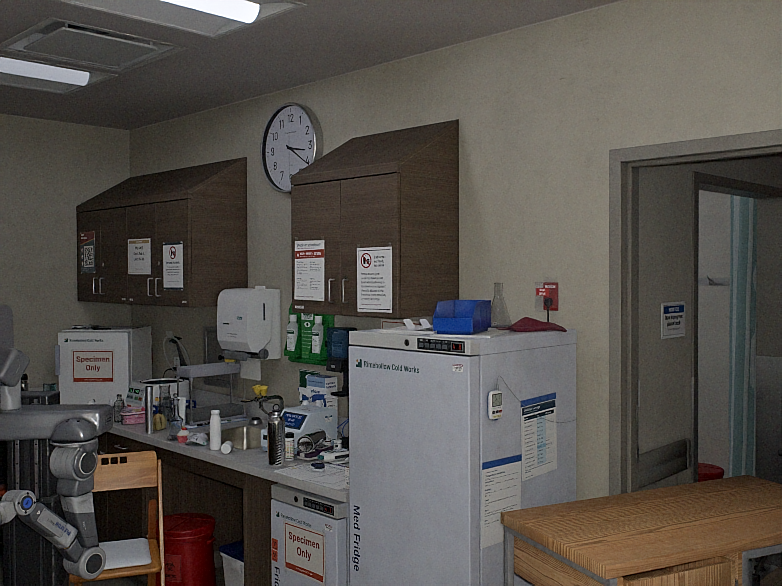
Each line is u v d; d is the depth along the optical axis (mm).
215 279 4627
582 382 3196
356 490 3044
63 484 2276
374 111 4003
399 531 2887
